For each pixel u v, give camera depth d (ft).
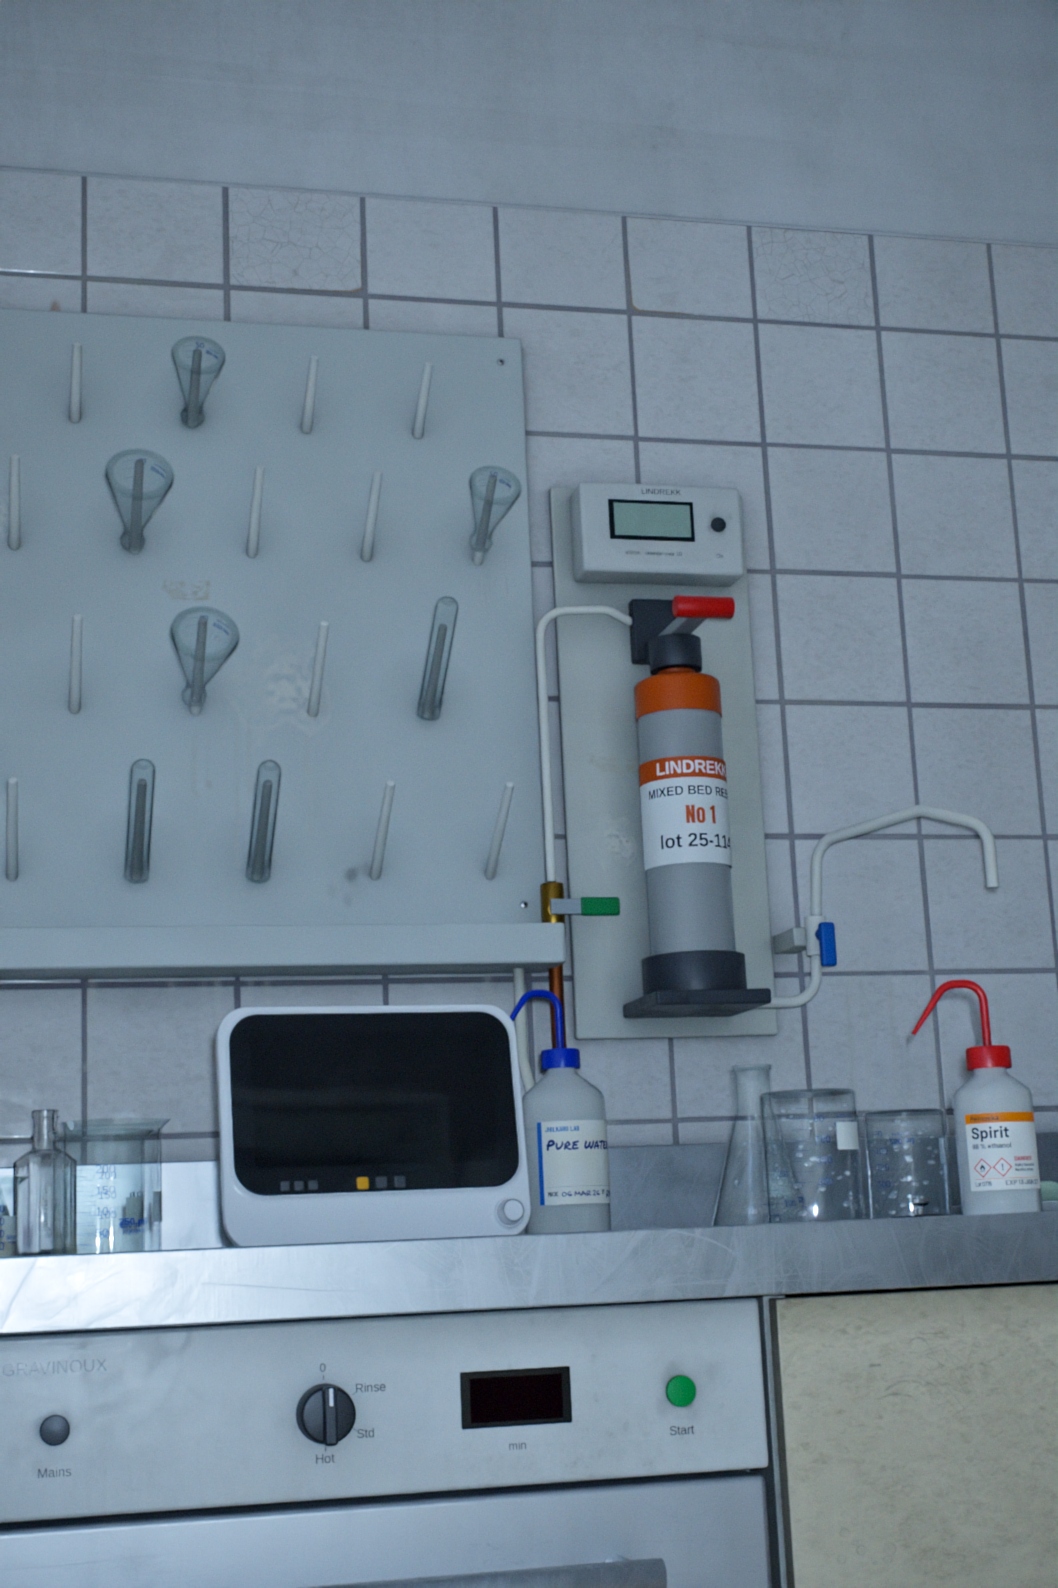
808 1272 5.004
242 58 7.725
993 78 8.475
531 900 7.227
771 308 7.985
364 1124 5.262
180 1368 4.722
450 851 7.197
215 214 7.542
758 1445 4.988
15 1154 6.703
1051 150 8.466
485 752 7.301
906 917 7.585
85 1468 4.632
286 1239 5.123
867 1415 5.078
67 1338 4.681
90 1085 6.802
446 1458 4.815
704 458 7.786
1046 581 8.017
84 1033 6.836
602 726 7.428
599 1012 7.205
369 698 7.245
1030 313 8.249
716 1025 7.293
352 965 6.816
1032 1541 5.107
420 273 7.679
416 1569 4.749
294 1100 5.230
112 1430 4.661
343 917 7.063
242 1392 4.742
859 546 7.859
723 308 7.938
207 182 7.573
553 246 7.828
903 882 7.612
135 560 7.157
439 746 7.267
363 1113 5.271
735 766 7.513
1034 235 8.361
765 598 7.723
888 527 7.904
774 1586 5.054
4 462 7.123
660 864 7.063
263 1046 5.253
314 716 7.178
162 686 7.086
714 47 8.202
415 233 7.708
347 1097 5.273
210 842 7.012
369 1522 4.746
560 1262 4.872
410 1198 5.249
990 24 8.527
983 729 7.818
